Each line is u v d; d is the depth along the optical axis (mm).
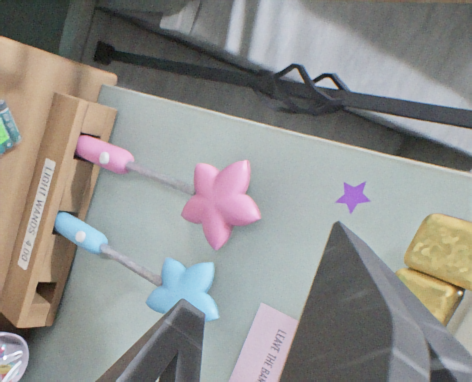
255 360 436
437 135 969
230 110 917
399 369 74
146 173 485
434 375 102
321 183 397
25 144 570
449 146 1028
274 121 991
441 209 340
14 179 581
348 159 383
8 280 626
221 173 418
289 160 417
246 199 405
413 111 437
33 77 542
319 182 399
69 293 626
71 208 581
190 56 821
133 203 547
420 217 348
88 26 708
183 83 836
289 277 415
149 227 529
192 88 850
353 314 91
